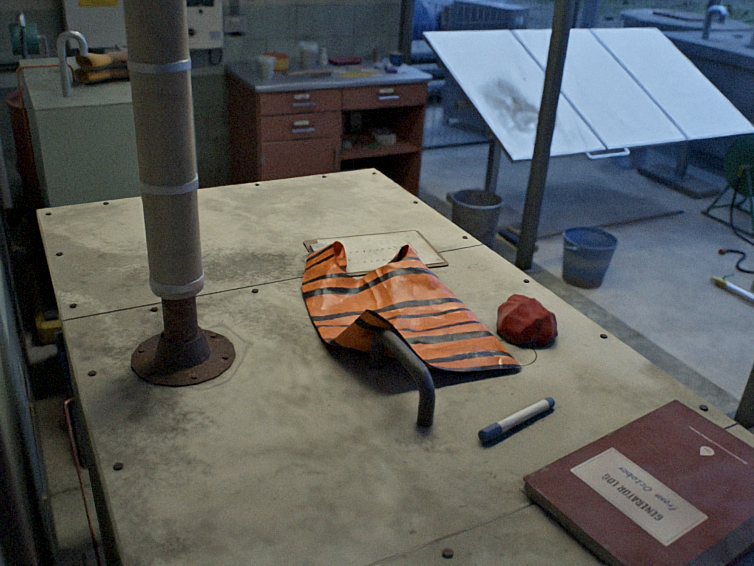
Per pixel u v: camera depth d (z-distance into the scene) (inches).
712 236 182.94
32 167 115.86
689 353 132.74
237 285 49.42
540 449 36.08
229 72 169.40
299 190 65.89
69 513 90.83
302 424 36.83
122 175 84.42
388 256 54.28
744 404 112.61
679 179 213.69
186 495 32.02
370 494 32.73
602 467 34.07
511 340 44.82
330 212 61.69
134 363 40.46
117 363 40.59
